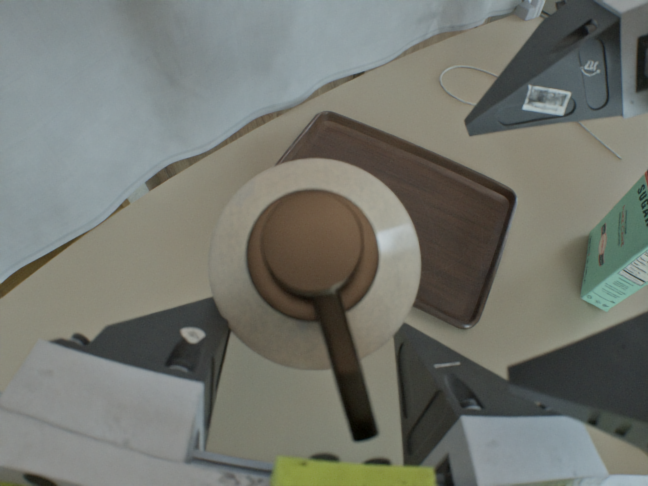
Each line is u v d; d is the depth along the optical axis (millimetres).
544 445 84
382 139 431
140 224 388
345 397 73
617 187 425
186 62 330
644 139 475
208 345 102
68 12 227
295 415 304
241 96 416
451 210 394
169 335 102
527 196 411
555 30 113
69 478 54
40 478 54
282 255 72
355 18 425
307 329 112
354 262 72
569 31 106
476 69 519
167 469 62
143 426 69
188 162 759
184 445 68
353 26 434
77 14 234
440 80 497
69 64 256
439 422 99
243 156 430
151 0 262
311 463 61
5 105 231
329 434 297
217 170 421
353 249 72
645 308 345
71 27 237
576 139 461
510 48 558
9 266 348
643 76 102
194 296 352
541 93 116
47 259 1241
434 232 382
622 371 55
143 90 332
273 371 322
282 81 429
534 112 123
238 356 327
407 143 419
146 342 95
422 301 347
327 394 313
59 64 248
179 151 418
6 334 324
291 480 57
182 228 386
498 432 86
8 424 58
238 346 331
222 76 374
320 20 400
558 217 399
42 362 72
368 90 486
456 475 82
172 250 374
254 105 442
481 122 130
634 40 94
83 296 348
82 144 314
